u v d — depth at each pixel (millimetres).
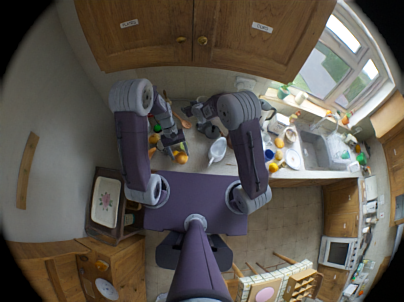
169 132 548
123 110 239
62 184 586
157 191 403
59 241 401
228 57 408
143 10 213
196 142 911
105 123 1124
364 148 925
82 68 598
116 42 309
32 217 228
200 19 269
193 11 249
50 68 286
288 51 324
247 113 269
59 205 523
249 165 314
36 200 304
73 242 522
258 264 1257
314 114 943
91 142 942
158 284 1134
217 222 473
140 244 1164
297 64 359
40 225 280
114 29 251
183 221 466
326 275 832
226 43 355
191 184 522
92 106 873
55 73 352
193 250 135
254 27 272
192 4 215
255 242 1443
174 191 507
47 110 390
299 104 928
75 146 736
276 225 1533
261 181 334
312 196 1704
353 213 886
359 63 318
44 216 345
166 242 322
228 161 875
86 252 512
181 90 955
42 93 302
